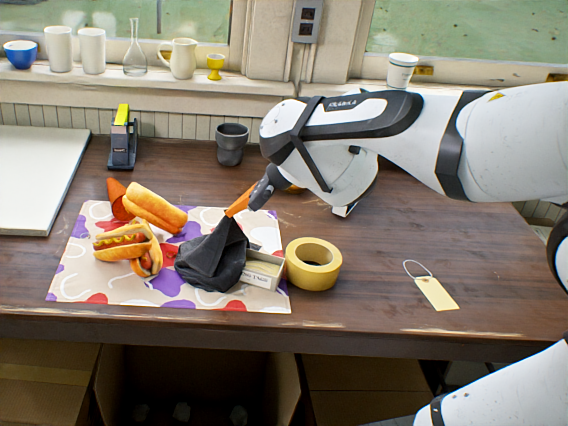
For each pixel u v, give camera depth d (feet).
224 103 5.092
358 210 4.240
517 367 1.858
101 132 5.340
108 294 3.268
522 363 1.857
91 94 5.065
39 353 4.839
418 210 4.289
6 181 4.202
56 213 3.943
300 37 4.645
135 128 4.762
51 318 3.110
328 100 2.141
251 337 3.168
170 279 3.416
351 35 4.718
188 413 5.205
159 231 3.846
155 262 3.335
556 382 1.647
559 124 1.409
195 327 3.130
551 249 1.337
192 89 4.856
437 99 1.797
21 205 3.931
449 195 1.795
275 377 4.552
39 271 3.415
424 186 4.625
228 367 5.140
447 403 1.958
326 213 4.177
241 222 4.002
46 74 4.803
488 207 4.388
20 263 3.470
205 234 3.774
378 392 4.587
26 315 3.100
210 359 5.075
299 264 3.371
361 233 3.973
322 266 3.367
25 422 4.249
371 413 4.402
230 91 4.860
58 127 5.319
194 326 3.126
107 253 3.396
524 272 3.684
